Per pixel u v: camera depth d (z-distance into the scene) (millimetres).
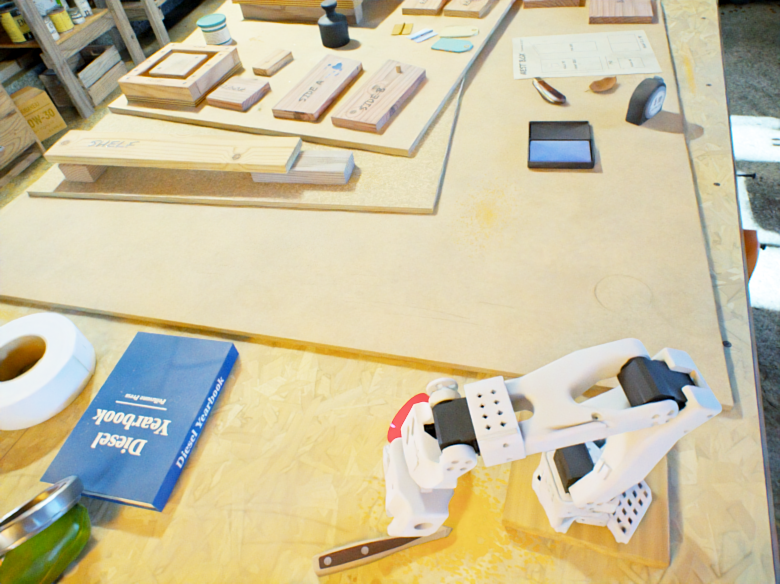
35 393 672
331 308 765
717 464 564
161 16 3976
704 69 1116
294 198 938
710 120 989
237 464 629
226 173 1019
